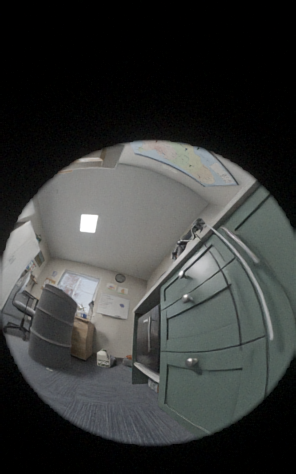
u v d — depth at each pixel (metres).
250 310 0.112
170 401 0.171
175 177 0.428
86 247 1.766
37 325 0.273
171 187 0.691
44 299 0.421
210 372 0.143
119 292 2.416
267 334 0.051
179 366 0.250
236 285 0.162
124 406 0.194
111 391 0.347
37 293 0.995
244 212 0.084
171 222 1.393
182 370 0.236
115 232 1.567
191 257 0.362
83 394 0.163
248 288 0.126
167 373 0.290
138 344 0.756
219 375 0.113
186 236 0.600
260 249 0.083
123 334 1.960
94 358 1.230
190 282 0.342
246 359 0.072
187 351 0.253
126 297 2.444
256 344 0.068
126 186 0.652
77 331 0.999
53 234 0.960
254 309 0.101
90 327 1.330
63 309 0.610
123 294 2.443
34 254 0.579
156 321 0.568
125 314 2.205
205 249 0.287
